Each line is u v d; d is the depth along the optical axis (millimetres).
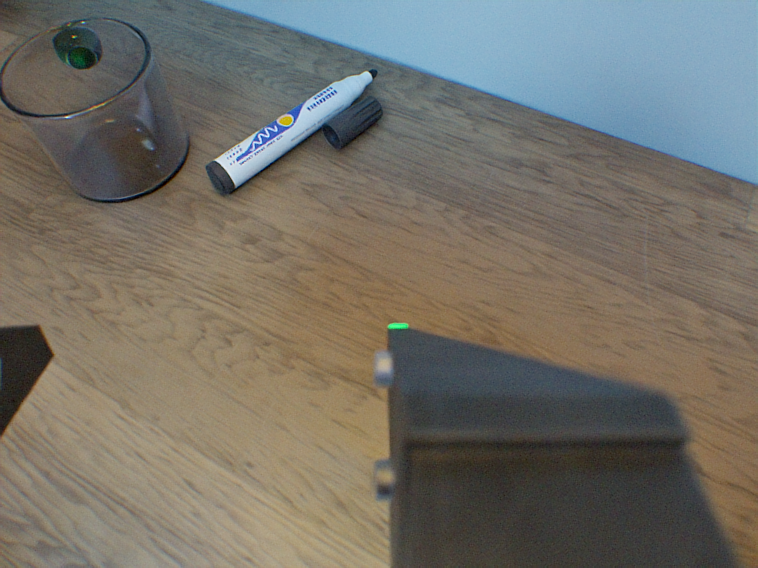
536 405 50
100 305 282
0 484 238
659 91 313
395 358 76
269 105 352
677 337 264
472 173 319
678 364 257
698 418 244
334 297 280
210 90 361
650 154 323
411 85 358
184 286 286
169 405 254
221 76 368
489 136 333
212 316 277
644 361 258
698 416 244
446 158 325
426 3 342
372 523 226
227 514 229
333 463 239
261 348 267
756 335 263
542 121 339
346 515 228
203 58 378
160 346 269
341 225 303
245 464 240
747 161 320
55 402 256
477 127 337
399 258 291
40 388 260
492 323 270
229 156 305
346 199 312
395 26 367
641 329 266
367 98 333
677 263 285
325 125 326
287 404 253
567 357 260
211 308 279
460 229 299
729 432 240
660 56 297
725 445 237
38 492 236
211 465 240
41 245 302
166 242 301
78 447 245
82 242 302
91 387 259
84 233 305
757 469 232
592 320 270
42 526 229
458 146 330
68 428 250
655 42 292
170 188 320
